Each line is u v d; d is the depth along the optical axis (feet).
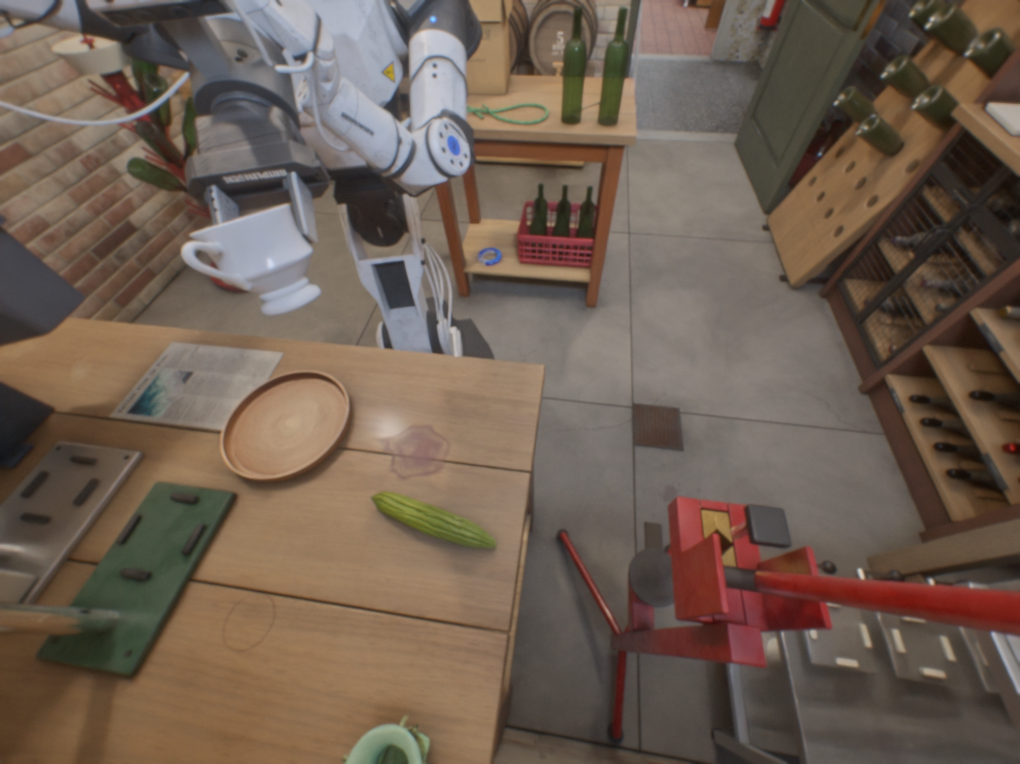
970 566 3.378
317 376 2.279
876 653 2.678
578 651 3.930
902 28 7.010
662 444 5.180
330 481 1.954
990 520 3.770
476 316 6.609
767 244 7.557
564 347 6.183
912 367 4.984
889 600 0.858
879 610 0.900
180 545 1.750
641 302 6.722
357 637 1.576
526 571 4.356
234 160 1.155
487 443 2.056
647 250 7.524
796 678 2.610
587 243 5.893
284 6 1.290
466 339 5.594
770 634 3.510
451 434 2.090
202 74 1.127
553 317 6.560
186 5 0.955
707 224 7.956
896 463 4.981
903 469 4.874
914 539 4.461
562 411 5.519
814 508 4.682
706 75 12.471
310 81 1.400
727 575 1.427
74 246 5.819
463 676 1.497
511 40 7.469
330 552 1.763
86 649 1.533
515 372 2.316
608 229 5.389
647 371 5.883
